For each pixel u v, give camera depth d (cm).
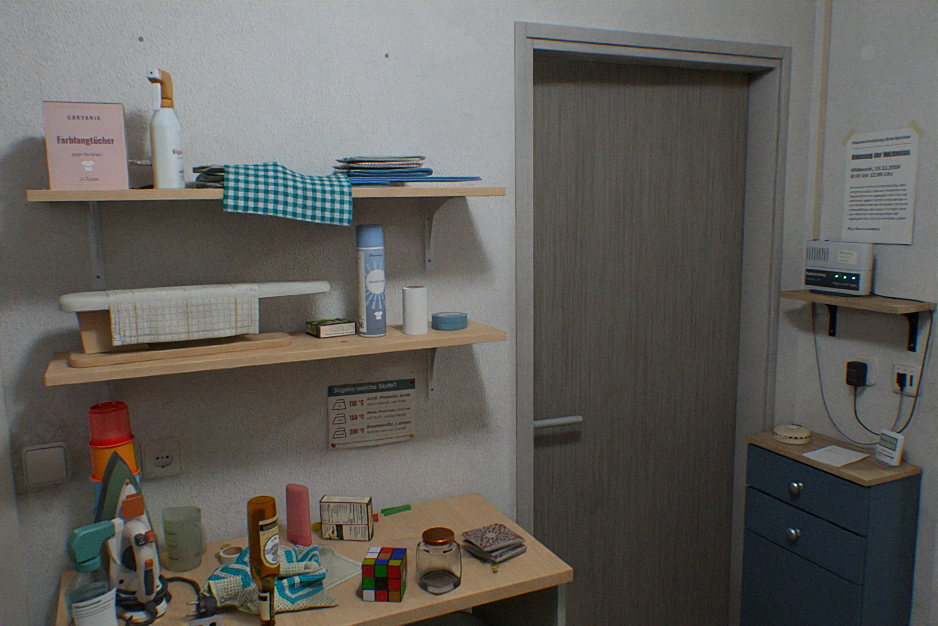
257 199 139.4
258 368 166.2
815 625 208.9
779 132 219.1
